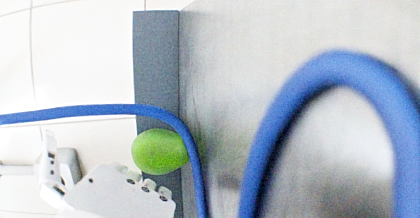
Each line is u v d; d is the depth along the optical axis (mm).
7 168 314
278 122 96
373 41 54
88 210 135
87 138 372
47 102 334
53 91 333
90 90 353
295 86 79
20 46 292
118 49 349
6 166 315
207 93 222
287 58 99
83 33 324
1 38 274
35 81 318
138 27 327
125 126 386
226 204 190
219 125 195
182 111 354
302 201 92
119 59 354
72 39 321
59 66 326
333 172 75
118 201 165
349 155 67
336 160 73
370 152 58
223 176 193
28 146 340
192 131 297
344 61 56
